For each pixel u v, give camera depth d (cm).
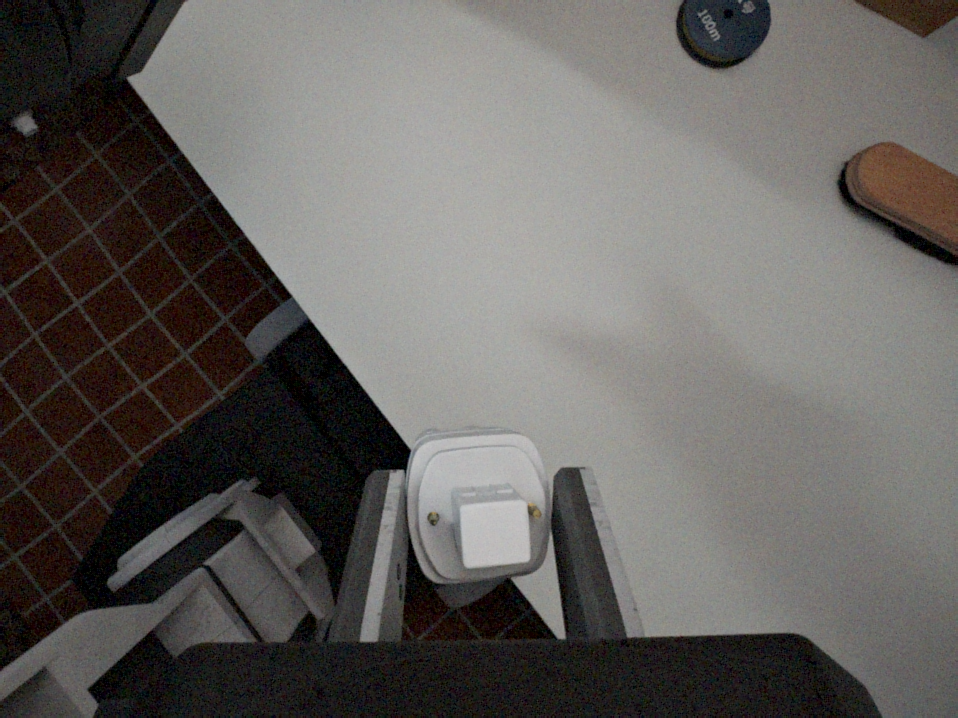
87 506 124.5
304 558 89.9
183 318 125.5
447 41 52.8
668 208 53.4
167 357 125.4
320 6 52.4
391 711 8.7
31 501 124.1
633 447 53.2
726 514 53.4
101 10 29.7
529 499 15.5
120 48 34.7
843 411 53.9
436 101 52.8
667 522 53.2
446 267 52.7
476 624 127.3
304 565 86.2
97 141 125.1
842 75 54.1
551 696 8.8
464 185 52.8
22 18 26.8
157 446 125.1
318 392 105.4
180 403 125.4
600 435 53.1
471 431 17.4
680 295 53.4
